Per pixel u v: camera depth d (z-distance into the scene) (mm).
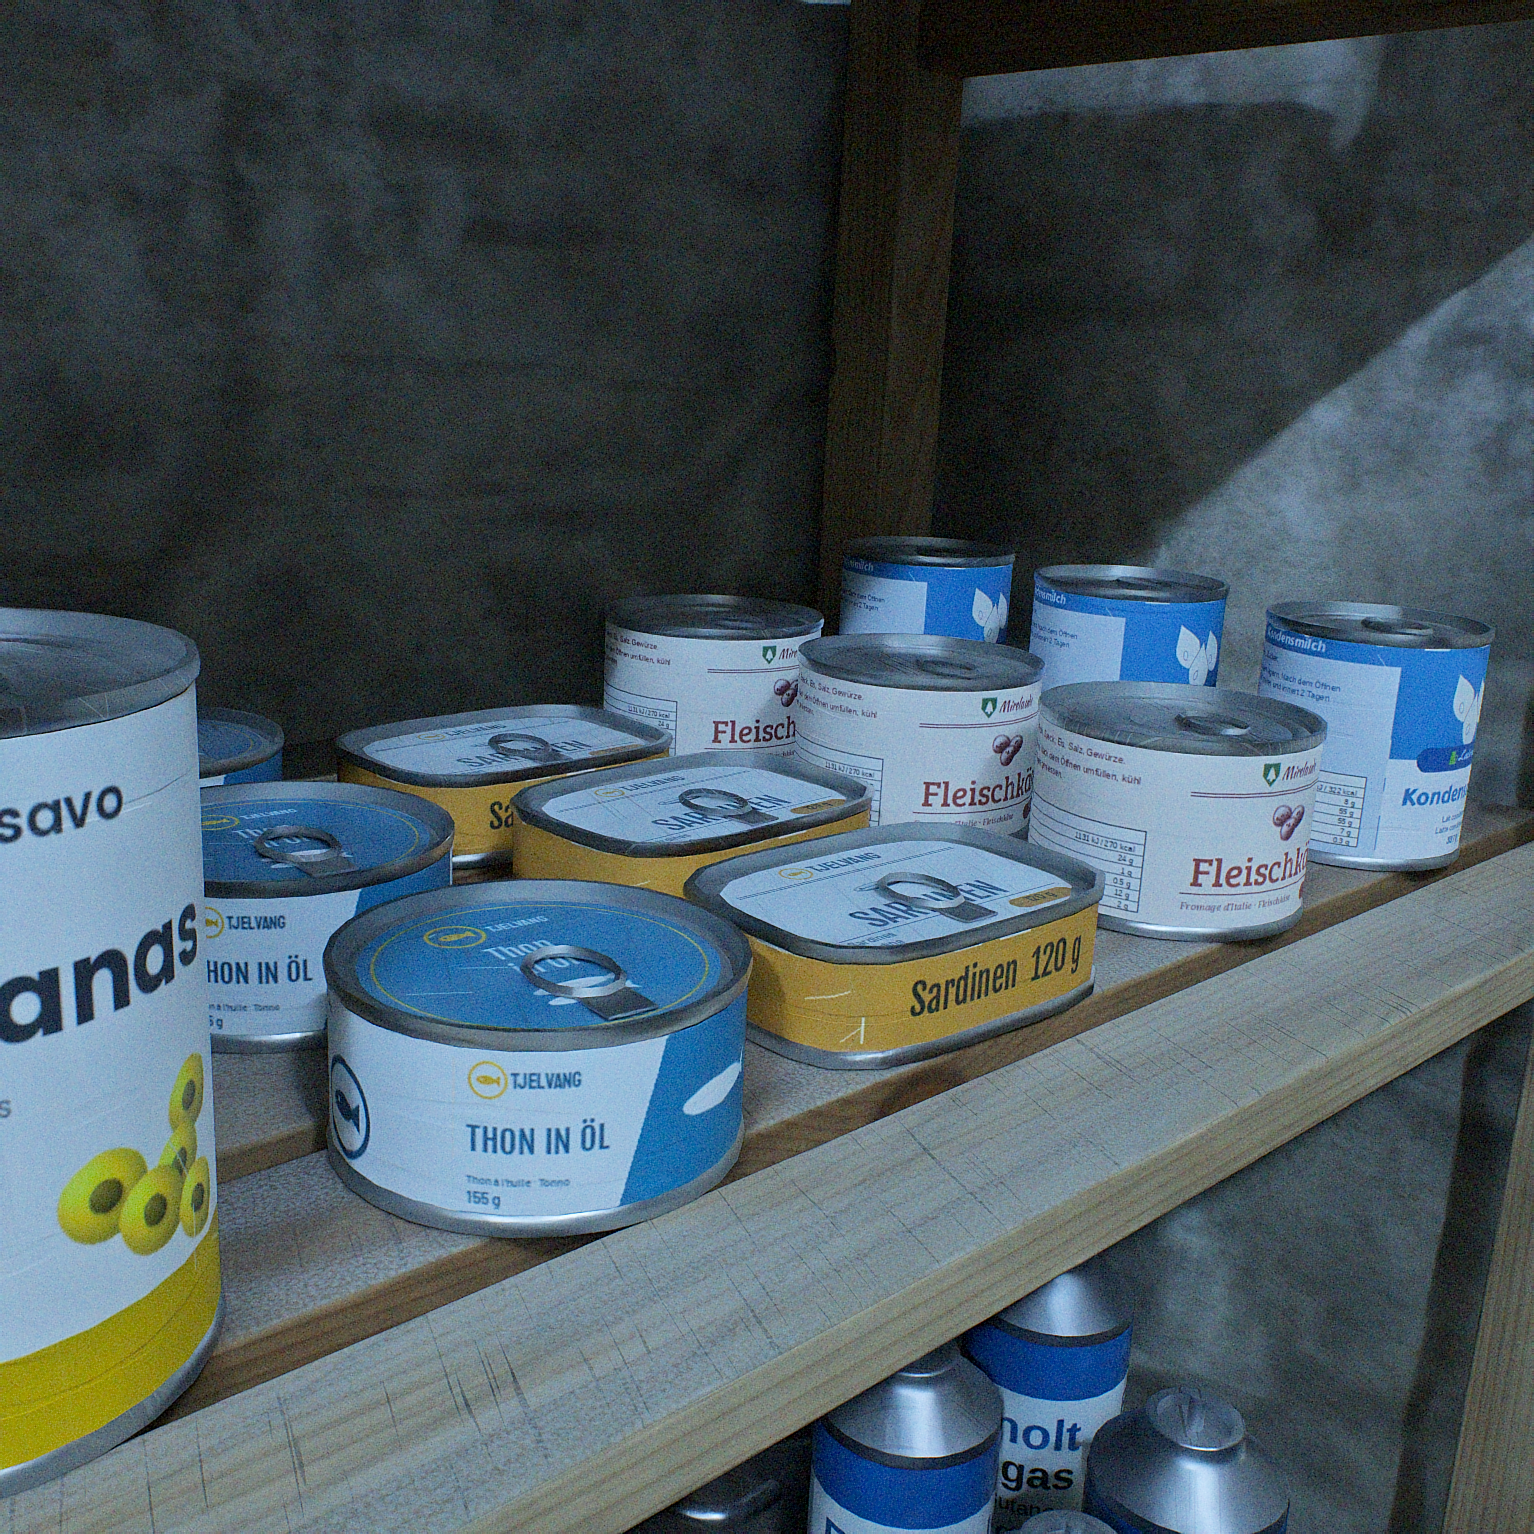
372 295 640
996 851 450
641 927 345
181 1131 239
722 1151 316
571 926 343
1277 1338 800
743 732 594
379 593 669
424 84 639
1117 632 592
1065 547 820
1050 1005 402
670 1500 251
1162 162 744
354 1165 305
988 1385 602
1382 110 678
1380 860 533
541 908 353
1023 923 386
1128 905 462
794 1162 325
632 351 735
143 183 566
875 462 785
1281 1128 376
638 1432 243
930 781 521
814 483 830
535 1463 235
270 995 359
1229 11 626
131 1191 229
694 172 745
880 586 664
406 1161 295
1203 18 635
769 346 794
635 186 719
